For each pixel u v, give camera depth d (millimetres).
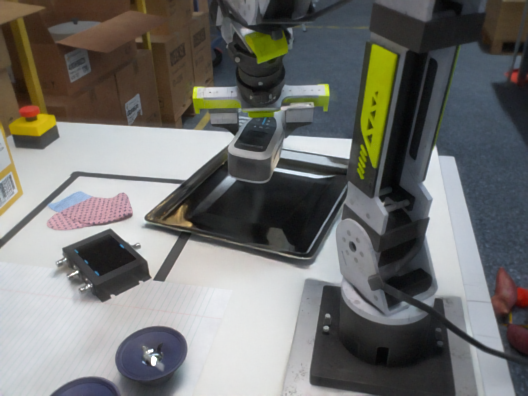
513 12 3981
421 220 479
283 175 944
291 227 796
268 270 710
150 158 1032
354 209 485
